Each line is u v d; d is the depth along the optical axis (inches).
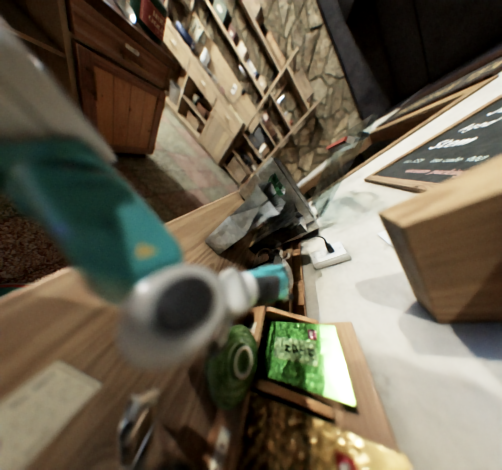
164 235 3.70
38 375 4.25
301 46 61.55
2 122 2.70
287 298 7.16
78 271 2.49
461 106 22.39
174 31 57.78
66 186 2.90
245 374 6.27
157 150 54.61
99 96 26.67
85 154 3.32
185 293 2.89
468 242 4.48
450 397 5.70
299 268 19.17
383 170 23.57
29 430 3.82
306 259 20.27
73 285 5.60
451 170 13.76
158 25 26.37
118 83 27.17
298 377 7.45
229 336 7.18
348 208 22.92
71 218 2.61
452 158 14.85
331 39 58.24
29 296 4.77
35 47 21.39
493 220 3.95
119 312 6.20
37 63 2.82
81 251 2.43
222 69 72.09
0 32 2.48
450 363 6.27
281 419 6.42
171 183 51.80
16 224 21.97
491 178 3.87
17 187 2.61
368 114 67.38
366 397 6.27
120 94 28.68
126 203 3.57
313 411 6.94
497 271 4.79
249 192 21.19
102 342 5.47
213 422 6.83
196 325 2.65
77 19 19.02
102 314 5.81
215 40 67.19
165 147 59.25
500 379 5.31
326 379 6.88
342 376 6.71
